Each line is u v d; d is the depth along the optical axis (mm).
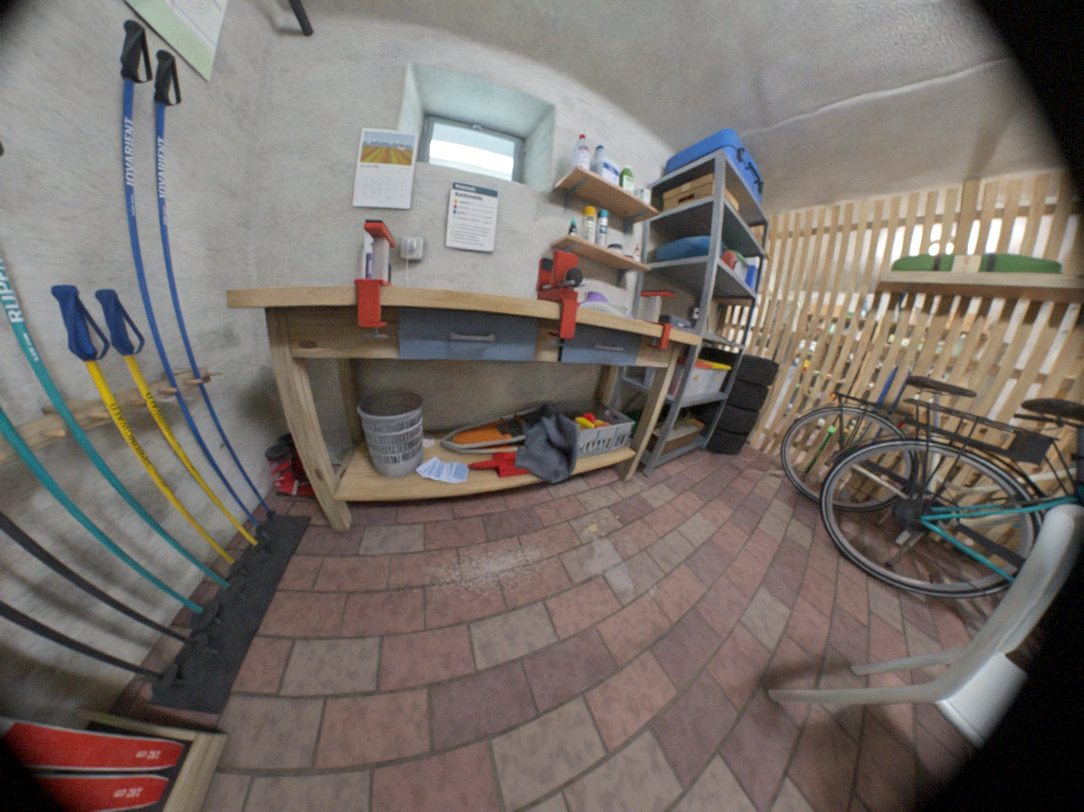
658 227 1001
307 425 455
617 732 159
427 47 426
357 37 338
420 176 649
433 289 381
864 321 1024
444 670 284
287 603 325
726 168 563
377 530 635
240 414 553
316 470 496
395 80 463
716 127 566
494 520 759
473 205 737
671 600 411
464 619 406
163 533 174
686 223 868
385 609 395
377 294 344
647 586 470
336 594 395
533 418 1181
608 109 688
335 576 442
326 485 519
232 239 446
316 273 660
